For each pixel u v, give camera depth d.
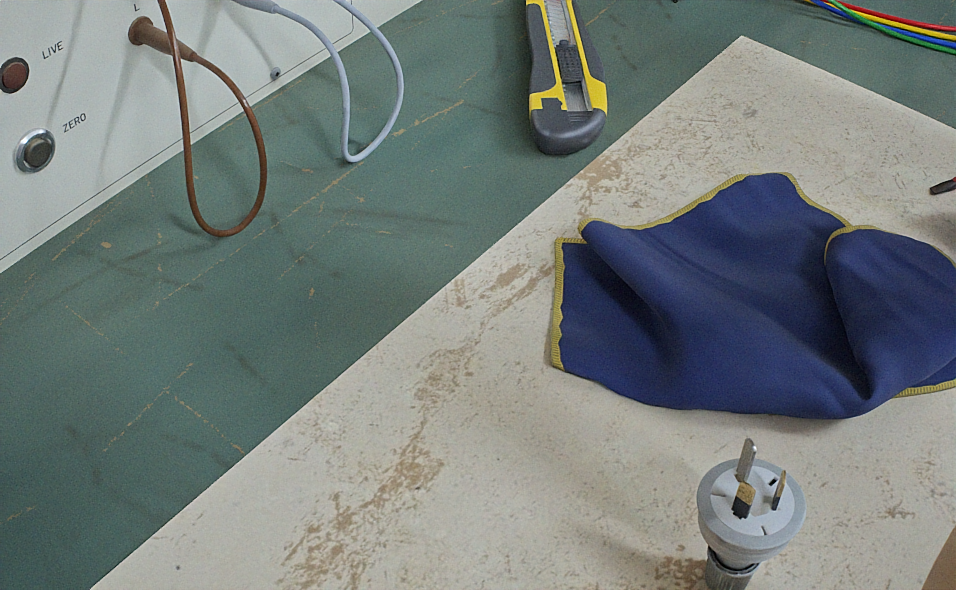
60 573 0.436
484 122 0.645
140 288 0.550
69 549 0.444
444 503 0.462
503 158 0.622
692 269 0.543
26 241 0.562
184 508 0.458
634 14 0.730
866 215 0.590
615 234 0.541
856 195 0.601
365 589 0.433
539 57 0.660
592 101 0.629
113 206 0.594
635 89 0.669
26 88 0.519
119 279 0.555
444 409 0.497
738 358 0.485
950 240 0.576
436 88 0.668
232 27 0.613
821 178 0.611
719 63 0.689
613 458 0.478
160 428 0.489
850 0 0.752
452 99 0.661
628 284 0.523
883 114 0.655
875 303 0.510
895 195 0.602
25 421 0.490
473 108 0.654
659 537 0.450
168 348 0.523
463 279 0.554
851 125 0.646
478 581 0.436
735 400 0.480
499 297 0.545
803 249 0.565
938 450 0.479
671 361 0.500
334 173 0.613
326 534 0.451
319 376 0.512
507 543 0.449
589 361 0.507
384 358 0.518
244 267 0.561
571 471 0.474
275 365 0.516
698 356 0.485
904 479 0.469
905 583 0.432
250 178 0.610
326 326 0.533
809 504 0.461
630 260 0.522
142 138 0.597
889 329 0.495
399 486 0.468
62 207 0.573
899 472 0.471
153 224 0.584
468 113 0.651
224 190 0.603
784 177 0.599
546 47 0.668
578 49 0.667
